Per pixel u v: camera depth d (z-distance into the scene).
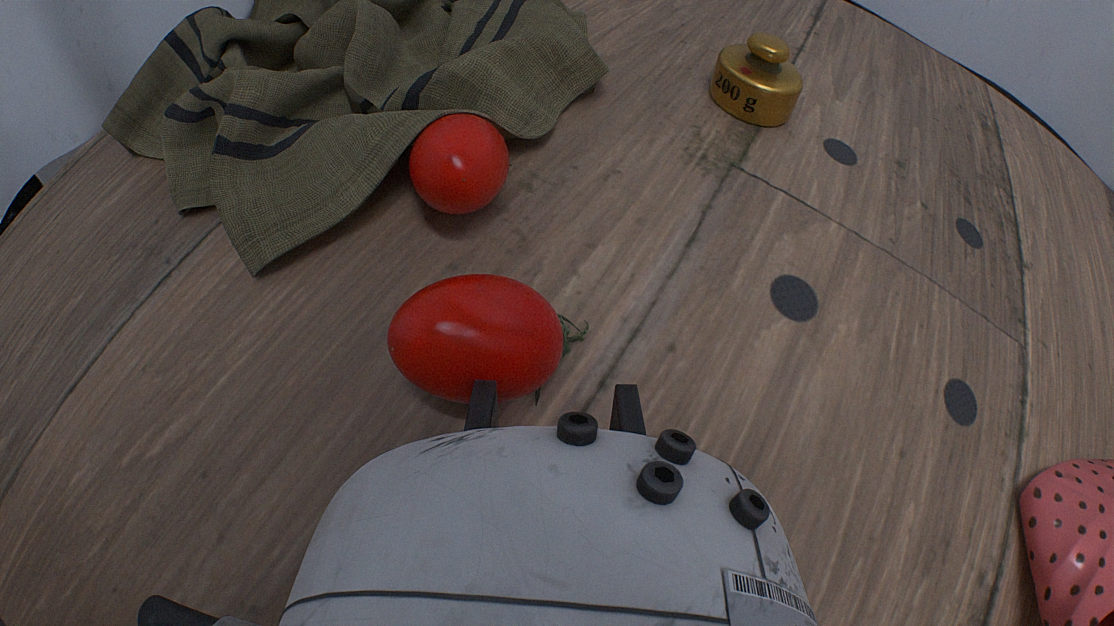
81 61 0.160
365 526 0.052
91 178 0.166
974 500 0.103
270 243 0.133
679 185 0.163
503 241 0.147
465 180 0.124
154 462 0.104
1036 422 0.115
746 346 0.131
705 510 0.053
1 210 0.153
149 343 0.124
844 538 0.101
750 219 0.156
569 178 0.162
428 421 0.117
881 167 0.177
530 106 0.167
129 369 0.118
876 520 0.103
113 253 0.142
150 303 0.132
